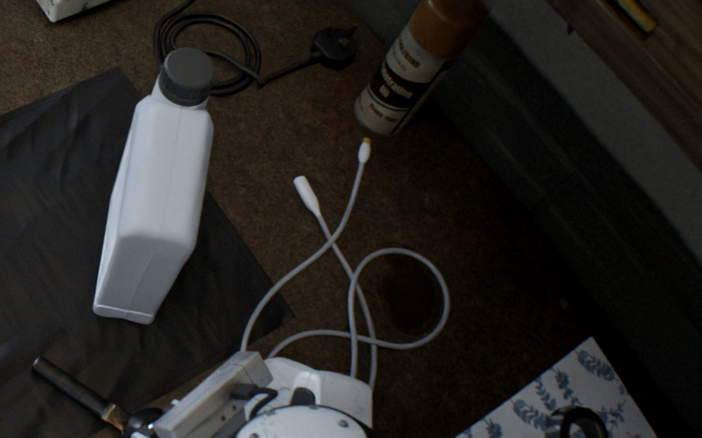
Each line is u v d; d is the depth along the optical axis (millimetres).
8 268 753
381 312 735
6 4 940
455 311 736
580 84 681
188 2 943
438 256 770
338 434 329
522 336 720
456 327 726
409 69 757
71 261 759
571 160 724
